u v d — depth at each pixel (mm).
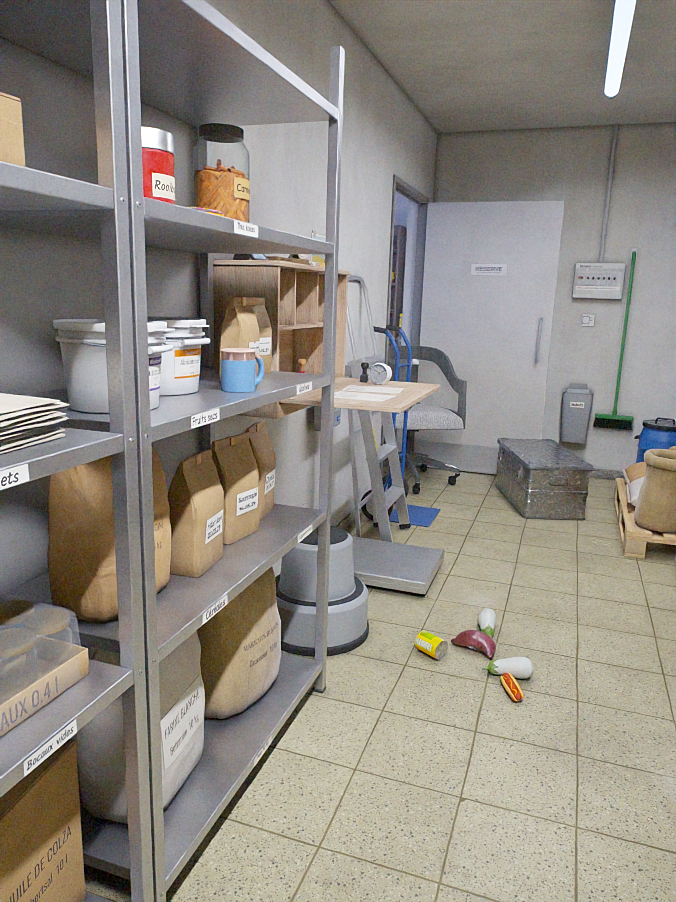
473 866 1606
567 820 1758
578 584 3244
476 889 1543
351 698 2263
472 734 2095
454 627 2778
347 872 1578
